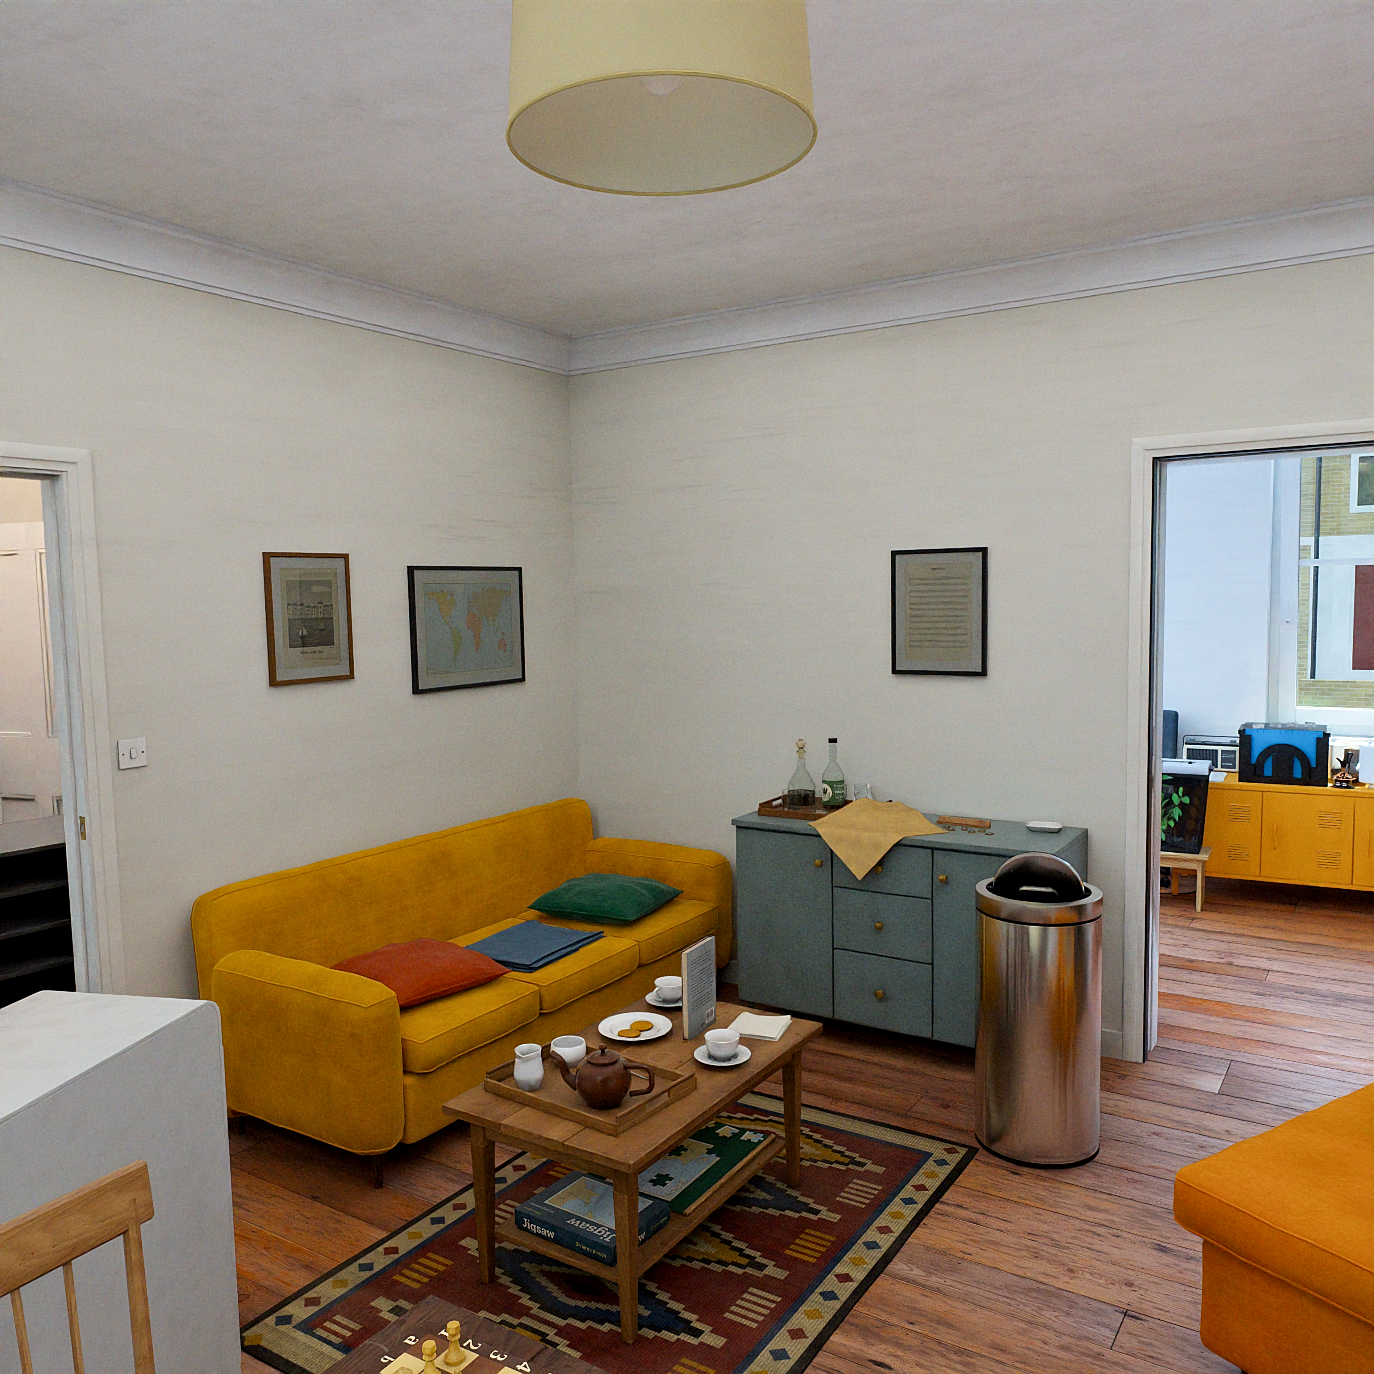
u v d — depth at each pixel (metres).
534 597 4.880
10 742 5.108
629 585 4.938
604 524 4.982
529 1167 3.284
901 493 4.230
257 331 3.699
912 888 3.883
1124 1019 3.939
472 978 3.526
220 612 3.619
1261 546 6.208
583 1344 2.505
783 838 4.139
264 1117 3.335
